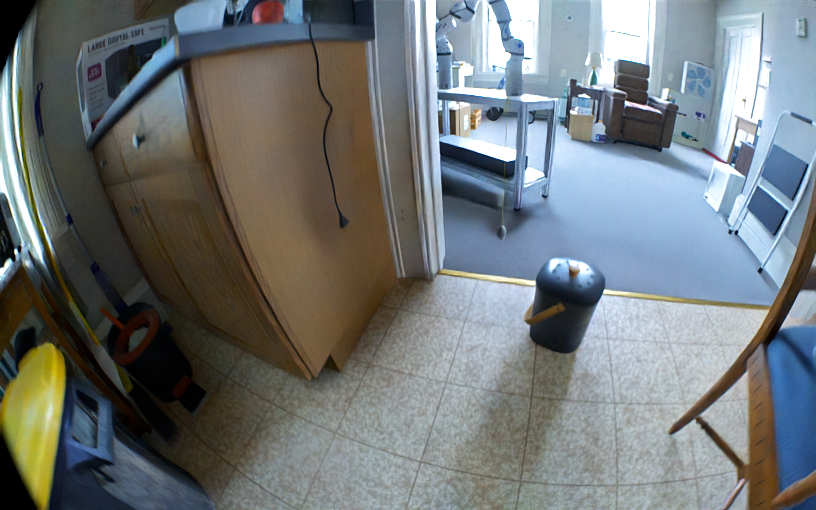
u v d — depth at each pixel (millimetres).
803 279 278
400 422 707
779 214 1034
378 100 802
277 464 552
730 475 461
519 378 826
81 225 422
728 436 562
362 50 692
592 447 633
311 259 663
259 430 621
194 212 404
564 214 1642
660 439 616
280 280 560
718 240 1444
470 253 1336
